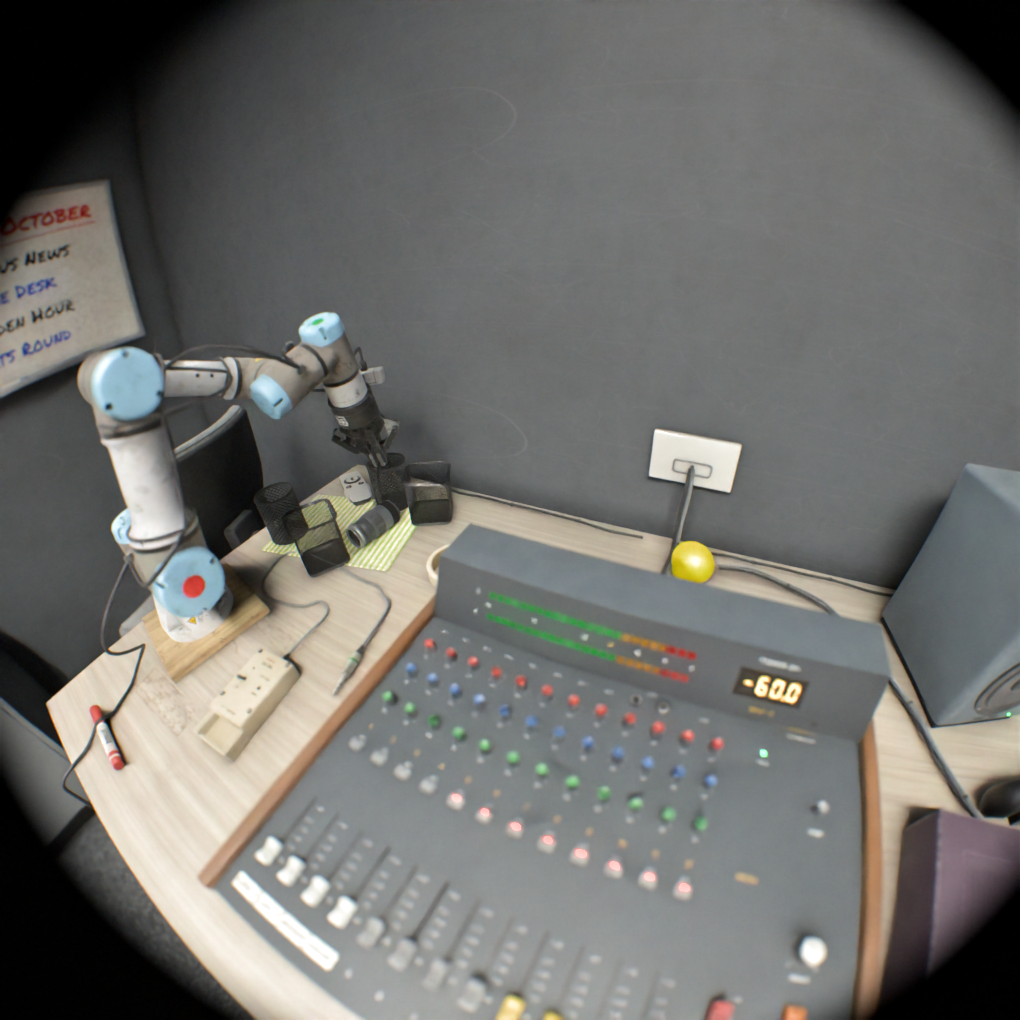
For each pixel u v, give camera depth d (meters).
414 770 0.341
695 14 0.315
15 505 0.709
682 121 0.404
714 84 0.362
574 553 0.495
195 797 0.328
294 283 0.794
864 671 0.330
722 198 0.441
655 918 0.231
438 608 0.504
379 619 0.573
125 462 0.323
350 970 0.189
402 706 0.399
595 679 0.430
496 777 0.339
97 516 0.970
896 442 0.499
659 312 0.558
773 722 0.367
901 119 0.293
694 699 0.397
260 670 0.458
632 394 0.643
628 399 0.650
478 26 0.401
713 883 0.249
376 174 0.591
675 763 0.345
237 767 0.370
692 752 0.353
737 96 0.360
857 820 0.269
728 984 0.180
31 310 0.641
